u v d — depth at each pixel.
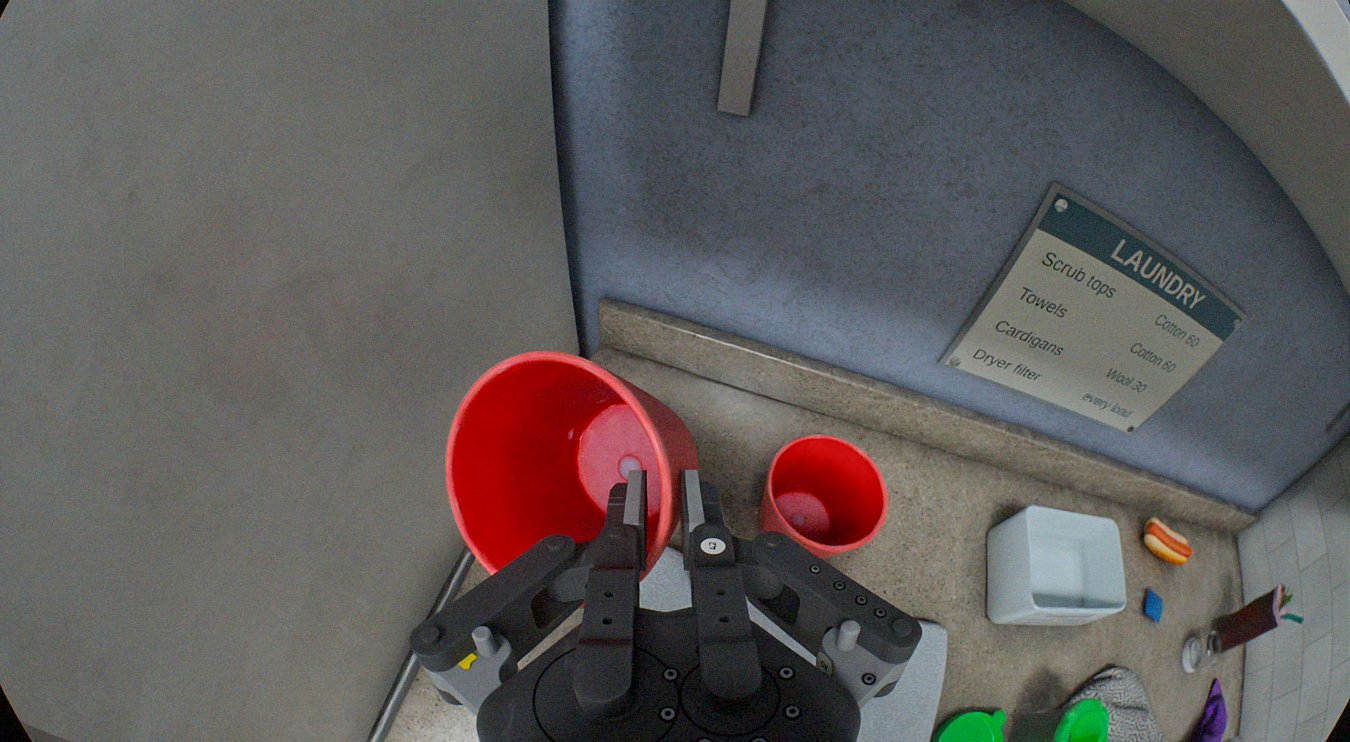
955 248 0.326
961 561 0.396
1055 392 0.377
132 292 0.078
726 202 0.376
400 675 0.309
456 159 0.242
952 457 0.481
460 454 0.188
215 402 0.126
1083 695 0.259
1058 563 0.381
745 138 0.326
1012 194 0.272
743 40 0.260
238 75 0.093
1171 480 0.378
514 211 0.325
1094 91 0.187
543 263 0.399
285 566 0.174
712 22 0.265
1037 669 0.305
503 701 0.073
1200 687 0.206
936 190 0.298
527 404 0.212
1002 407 0.427
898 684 0.300
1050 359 0.353
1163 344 0.276
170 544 0.099
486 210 0.291
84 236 0.051
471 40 0.208
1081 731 0.202
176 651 0.088
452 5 0.180
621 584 0.105
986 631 0.342
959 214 0.304
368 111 0.166
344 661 0.224
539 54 0.274
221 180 0.105
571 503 0.243
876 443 0.490
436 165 0.228
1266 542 0.262
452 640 0.086
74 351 0.054
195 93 0.078
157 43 0.051
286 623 0.171
